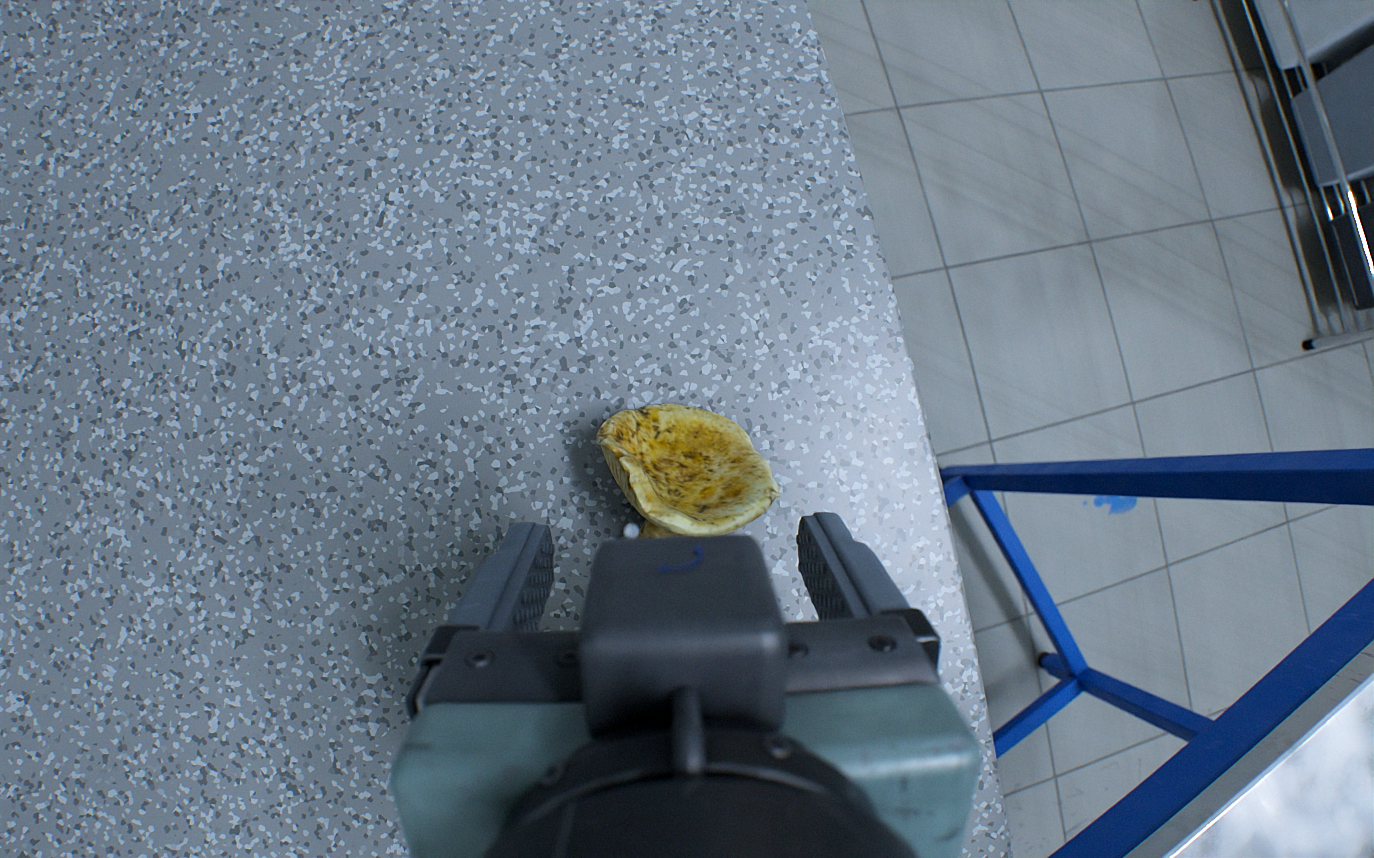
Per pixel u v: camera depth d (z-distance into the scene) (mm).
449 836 77
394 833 222
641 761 68
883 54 1229
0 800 212
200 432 228
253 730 221
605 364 239
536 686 94
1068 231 1228
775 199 248
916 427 245
